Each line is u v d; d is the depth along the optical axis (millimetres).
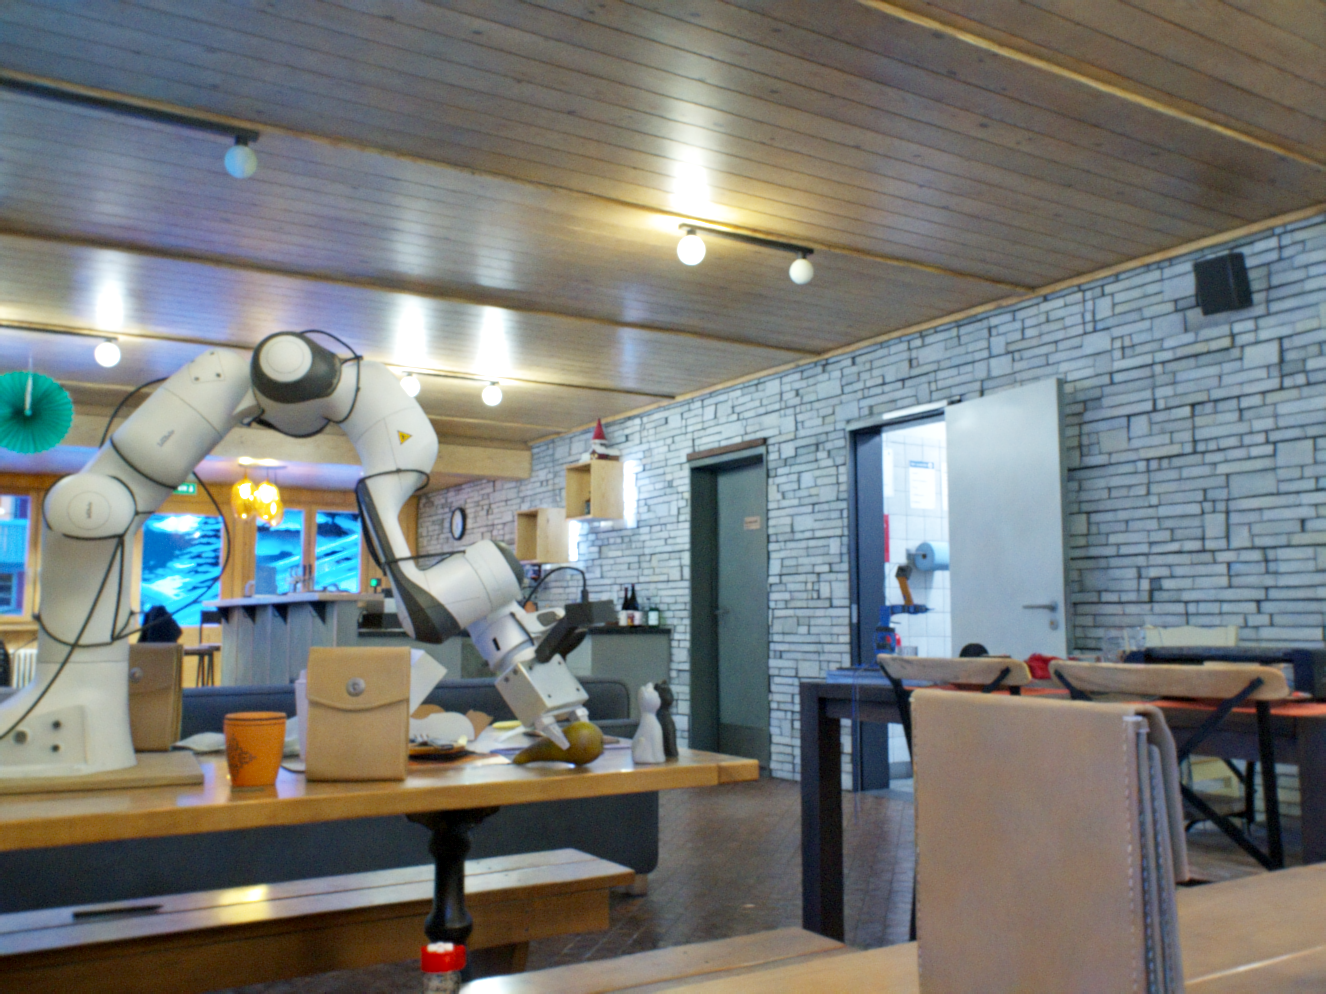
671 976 1675
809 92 3546
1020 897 492
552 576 9936
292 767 1648
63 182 4257
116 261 5190
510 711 4084
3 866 3116
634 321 6248
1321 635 4441
